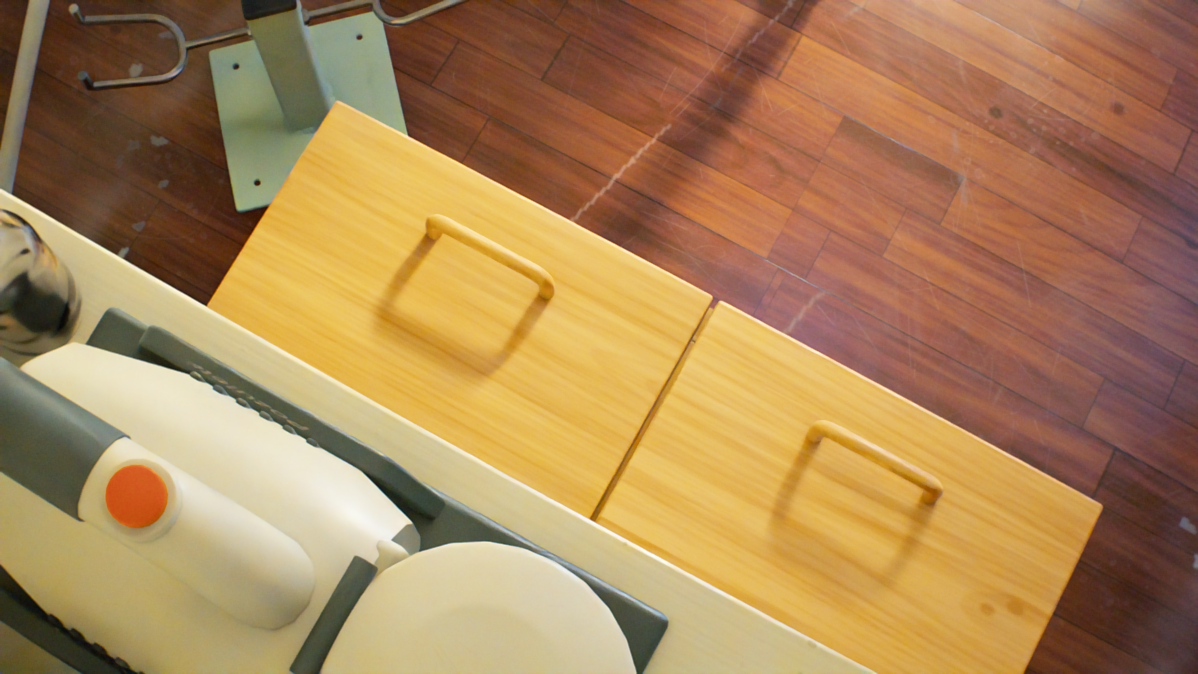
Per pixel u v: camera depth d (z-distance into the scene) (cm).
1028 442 183.1
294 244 123.1
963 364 185.2
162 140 190.5
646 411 120.4
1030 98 193.3
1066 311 186.9
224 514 47.6
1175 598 178.9
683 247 188.1
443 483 63.7
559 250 123.2
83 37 193.7
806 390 120.9
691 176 190.2
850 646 116.4
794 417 120.4
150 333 61.1
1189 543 180.4
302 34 168.0
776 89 193.0
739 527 118.4
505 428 119.9
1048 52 194.8
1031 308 186.9
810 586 117.4
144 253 187.1
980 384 184.6
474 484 63.7
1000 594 117.4
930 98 193.0
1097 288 187.6
